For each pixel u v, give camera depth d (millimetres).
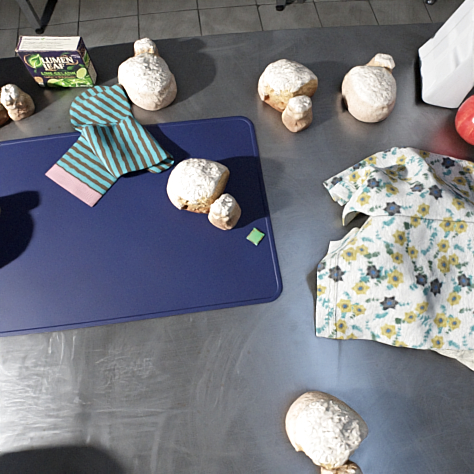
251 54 560
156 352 414
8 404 391
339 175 490
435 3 1871
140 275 441
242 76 545
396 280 394
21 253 446
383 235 406
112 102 512
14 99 481
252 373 410
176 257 450
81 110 509
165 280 440
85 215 465
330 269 414
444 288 405
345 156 505
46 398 395
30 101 507
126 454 379
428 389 408
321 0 1848
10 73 539
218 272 445
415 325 402
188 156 497
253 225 466
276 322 429
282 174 493
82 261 445
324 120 523
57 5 1796
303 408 371
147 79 487
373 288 400
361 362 417
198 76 543
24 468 372
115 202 472
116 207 469
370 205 426
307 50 565
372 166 459
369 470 380
